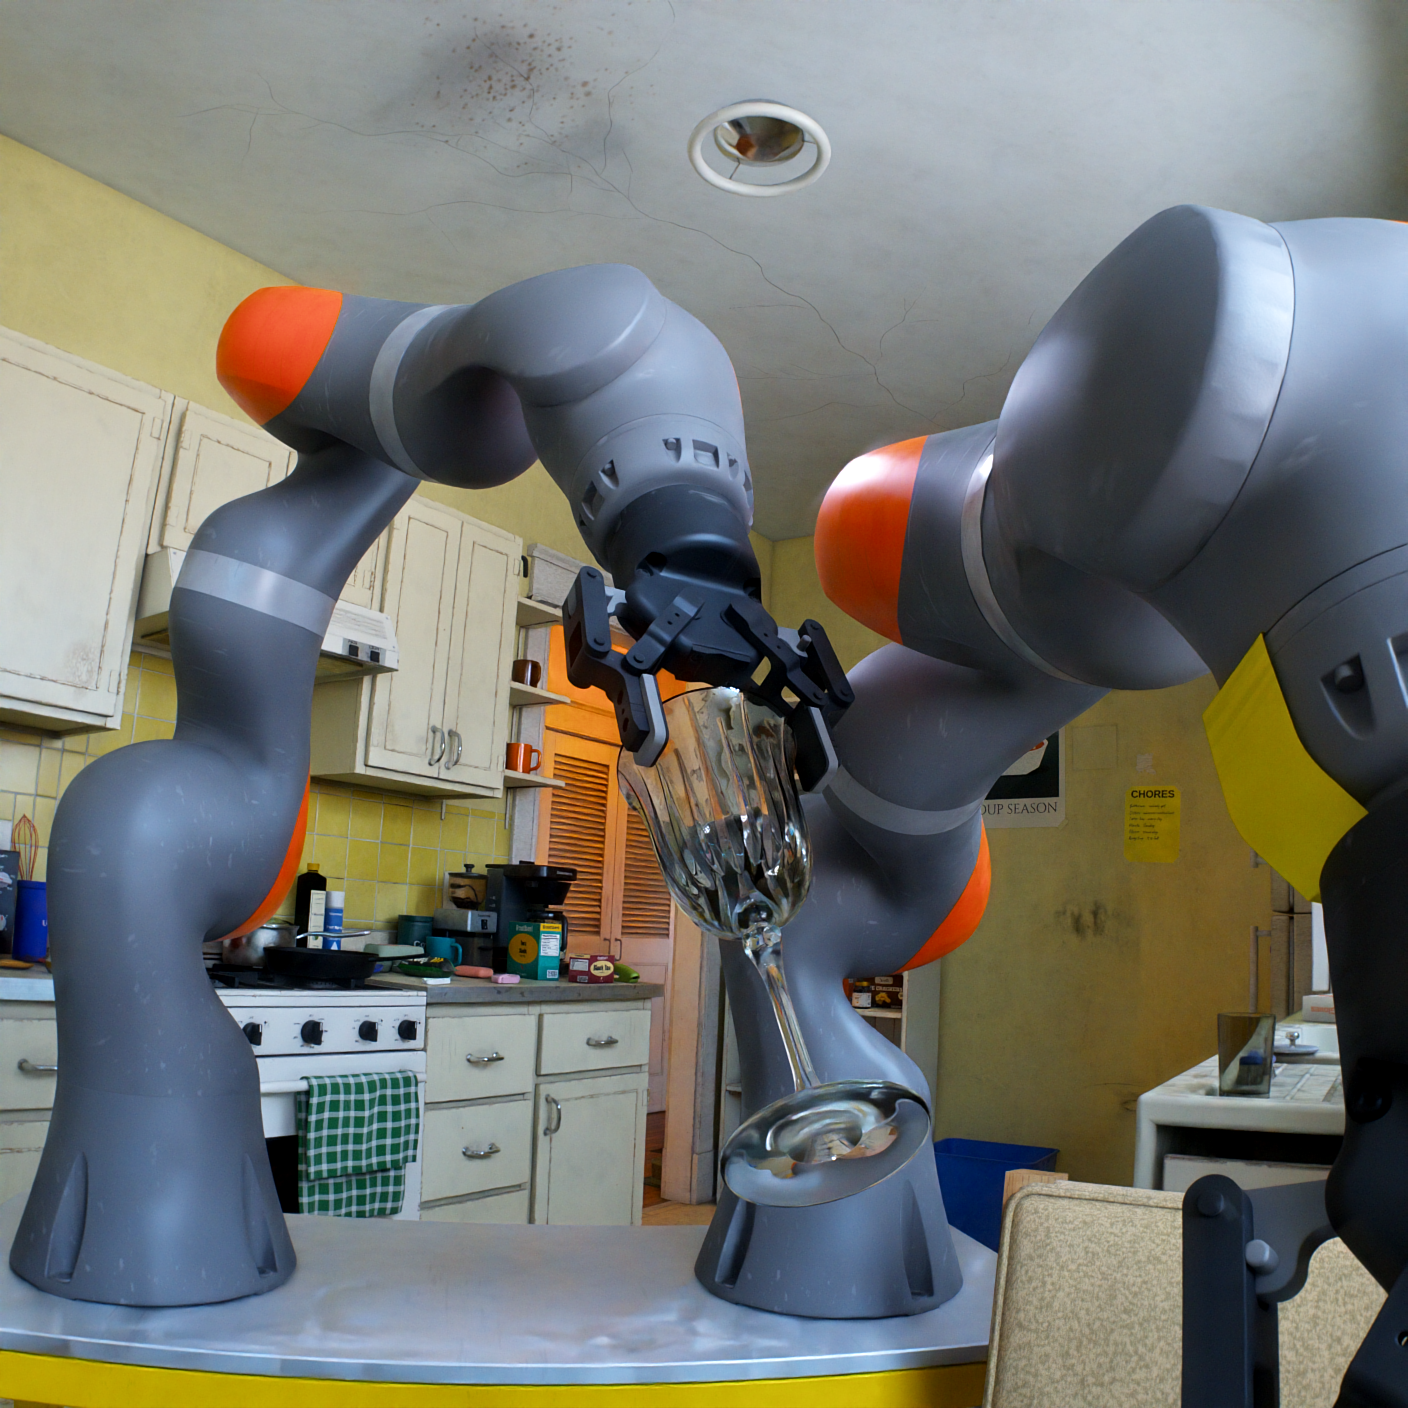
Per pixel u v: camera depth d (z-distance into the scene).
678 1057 4.253
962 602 0.512
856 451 3.916
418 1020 2.333
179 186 2.424
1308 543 0.220
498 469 0.780
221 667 0.864
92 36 1.895
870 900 0.930
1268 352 0.224
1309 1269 0.582
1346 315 0.223
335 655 2.522
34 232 2.247
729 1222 0.918
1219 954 3.569
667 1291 0.897
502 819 3.452
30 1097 1.654
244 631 0.854
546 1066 2.698
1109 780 3.893
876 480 0.585
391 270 2.836
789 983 0.927
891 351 3.196
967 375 3.308
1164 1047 3.619
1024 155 2.271
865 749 0.775
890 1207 0.881
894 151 2.298
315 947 2.724
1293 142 2.102
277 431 0.891
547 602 3.423
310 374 0.797
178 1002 0.803
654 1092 6.158
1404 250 0.229
